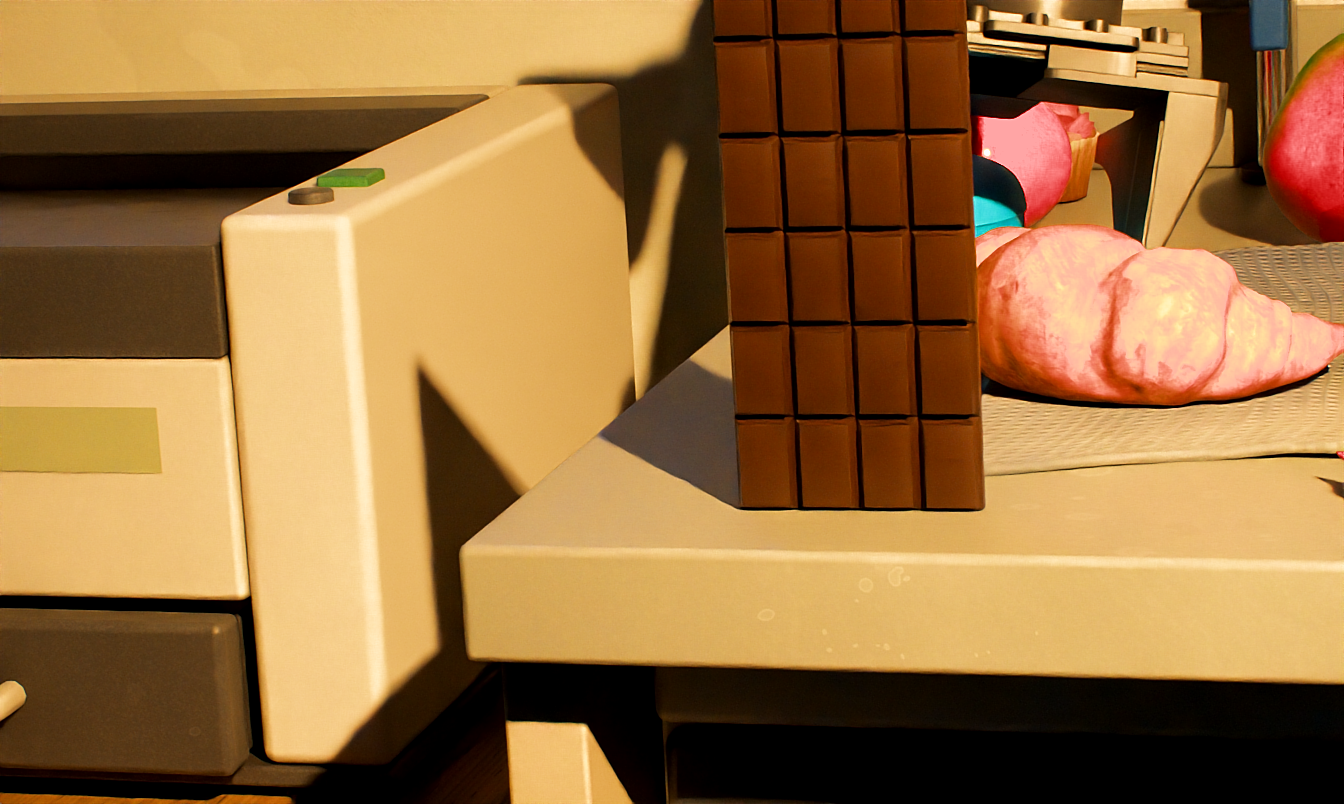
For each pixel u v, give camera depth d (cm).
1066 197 141.4
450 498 125.1
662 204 157.9
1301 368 102.7
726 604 90.6
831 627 89.9
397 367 119.5
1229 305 101.6
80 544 120.2
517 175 132.6
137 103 148.3
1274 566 86.4
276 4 160.7
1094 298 102.2
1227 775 95.0
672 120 156.9
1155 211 107.5
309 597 118.3
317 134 142.8
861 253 91.5
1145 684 95.2
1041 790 96.5
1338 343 103.7
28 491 120.3
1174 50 108.6
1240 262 124.5
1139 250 104.5
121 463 119.0
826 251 91.8
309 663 118.9
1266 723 94.6
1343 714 93.9
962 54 89.8
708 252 157.9
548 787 96.5
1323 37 146.2
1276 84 143.4
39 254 118.1
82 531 120.1
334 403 116.4
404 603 120.3
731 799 99.1
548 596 91.9
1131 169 110.8
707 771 99.1
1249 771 94.8
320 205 117.2
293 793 120.9
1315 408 101.7
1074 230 104.0
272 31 161.1
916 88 90.1
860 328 92.3
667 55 156.2
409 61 159.6
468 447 127.0
